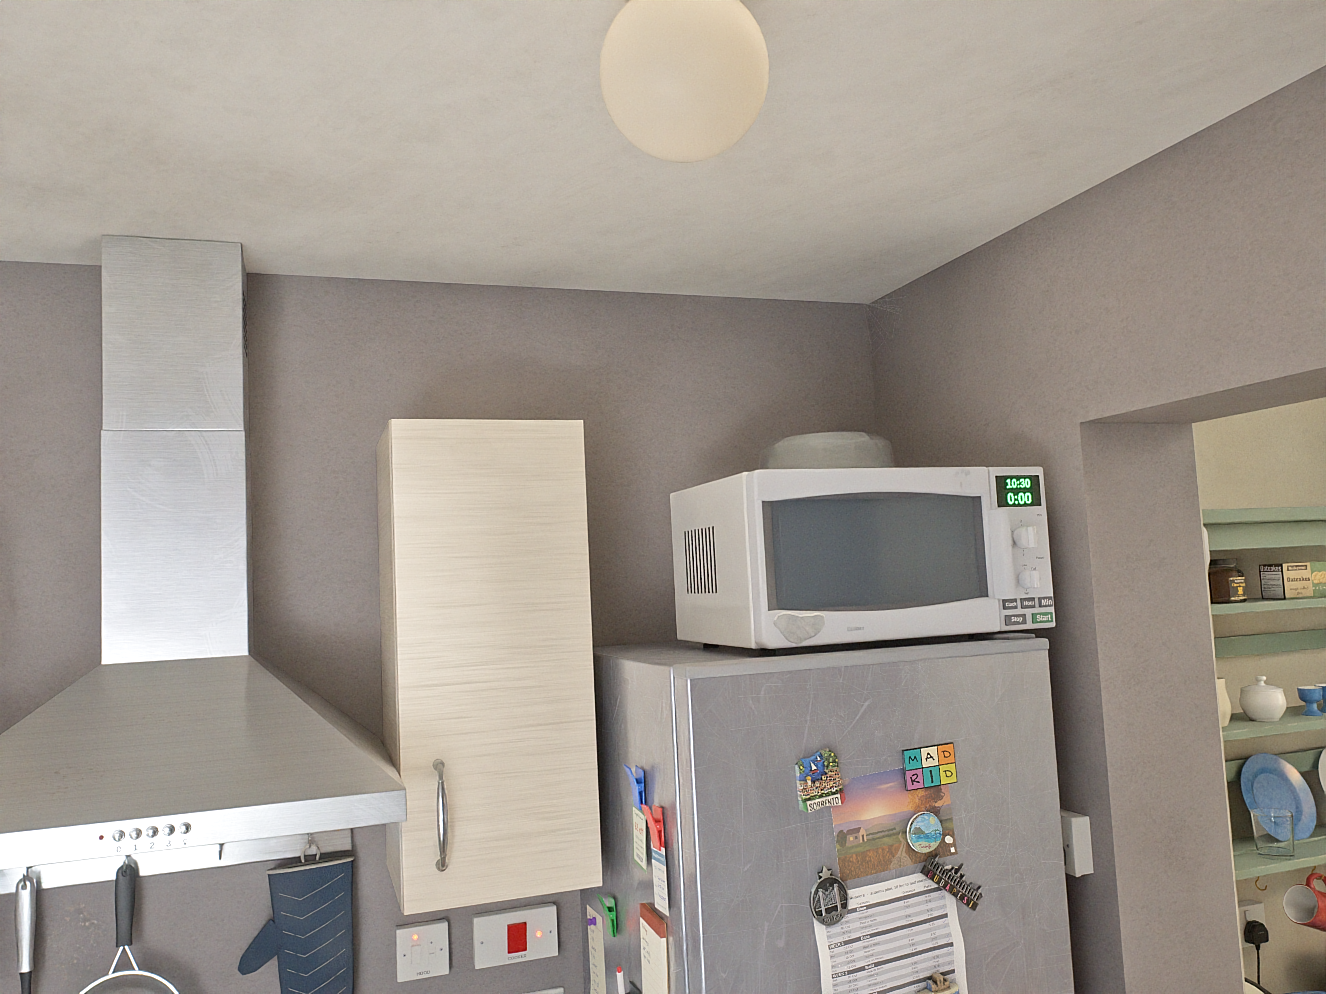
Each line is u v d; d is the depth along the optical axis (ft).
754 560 4.582
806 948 4.246
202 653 5.065
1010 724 4.672
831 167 4.707
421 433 5.043
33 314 5.441
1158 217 4.720
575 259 5.858
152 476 5.065
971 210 5.365
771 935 4.201
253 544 5.691
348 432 5.913
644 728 4.717
